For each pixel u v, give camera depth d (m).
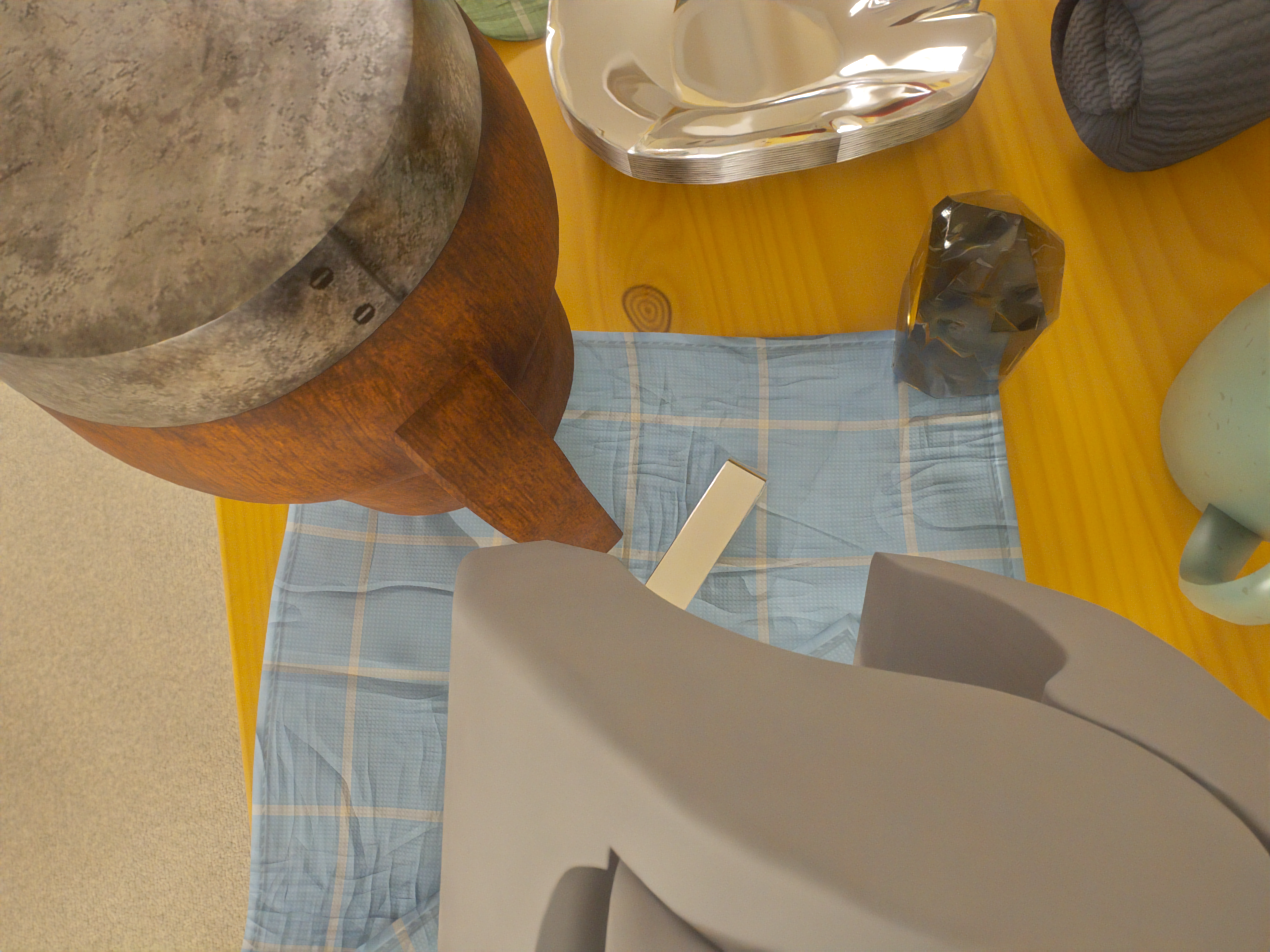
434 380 0.178
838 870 0.064
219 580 1.179
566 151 0.333
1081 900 0.063
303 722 0.309
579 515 0.228
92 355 0.138
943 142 0.314
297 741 0.307
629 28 0.311
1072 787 0.077
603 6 0.308
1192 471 0.259
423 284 0.162
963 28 0.286
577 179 0.331
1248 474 0.231
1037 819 0.072
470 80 0.163
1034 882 0.064
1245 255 0.293
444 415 0.180
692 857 0.070
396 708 0.305
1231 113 0.255
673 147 0.285
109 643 1.185
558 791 0.088
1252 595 0.211
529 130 0.192
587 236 0.326
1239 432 0.228
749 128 0.286
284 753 0.307
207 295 0.138
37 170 0.146
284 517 0.324
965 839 0.069
